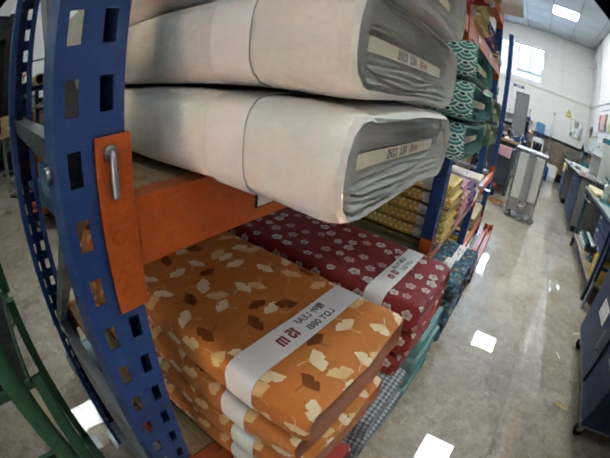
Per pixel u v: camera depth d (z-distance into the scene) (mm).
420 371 1495
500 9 1291
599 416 879
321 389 333
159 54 249
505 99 2425
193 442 488
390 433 1179
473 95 397
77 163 216
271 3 173
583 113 5605
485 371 1481
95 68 171
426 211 1135
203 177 289
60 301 520
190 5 243
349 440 796
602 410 867
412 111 253
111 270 238
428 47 245
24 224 554
